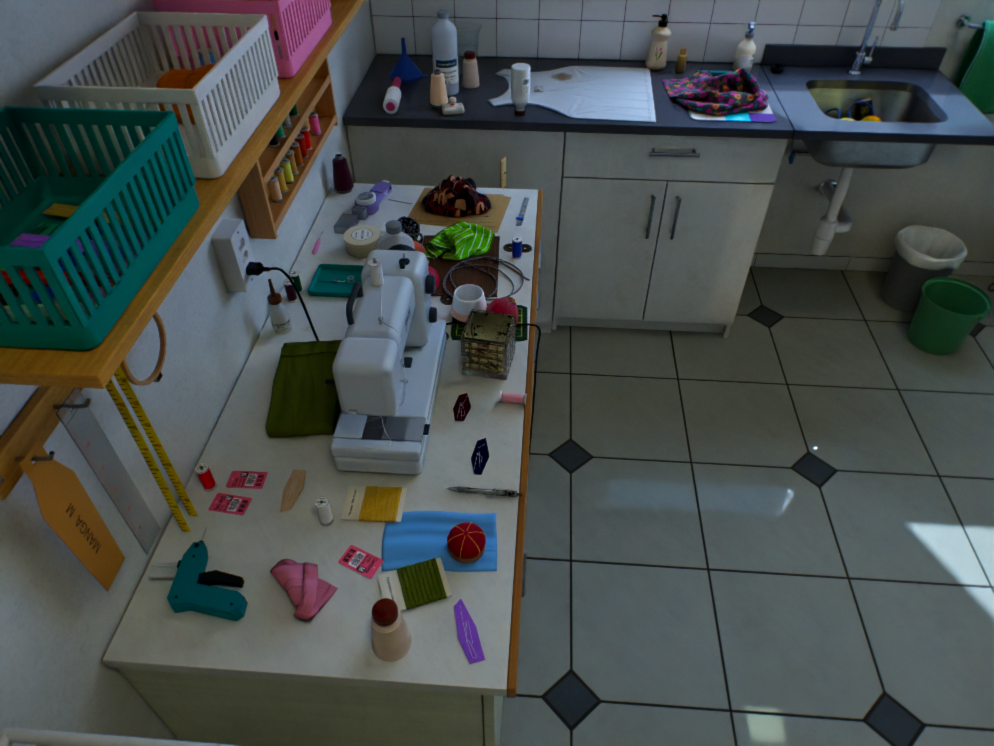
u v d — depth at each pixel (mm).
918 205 2899
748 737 1731
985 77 2434
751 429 2458
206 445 1414
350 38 2300
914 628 1933
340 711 1201
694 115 2234
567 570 2062
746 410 2523
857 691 1811
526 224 2003
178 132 818
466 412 1475
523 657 1876
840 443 2411
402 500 1310
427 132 2282
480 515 1291
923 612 1966
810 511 2210
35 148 908
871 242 3033
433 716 1186
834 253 3084
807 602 1989
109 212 695
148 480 1215
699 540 2135
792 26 2461
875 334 2822
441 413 1476
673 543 2128
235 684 1152
